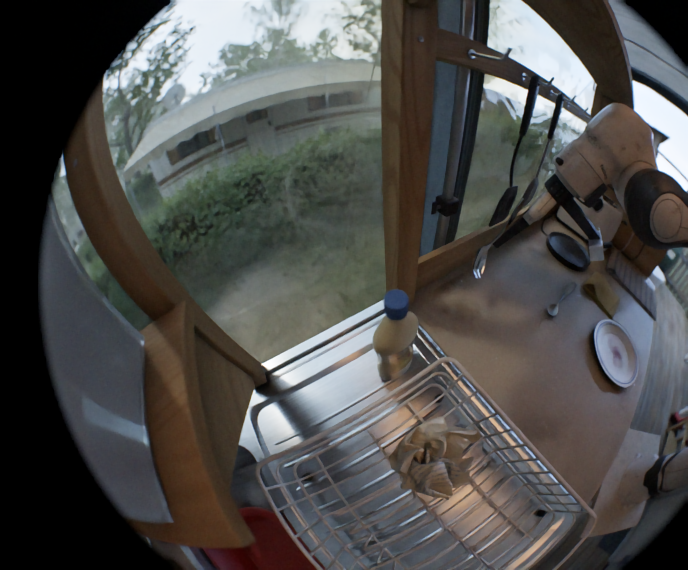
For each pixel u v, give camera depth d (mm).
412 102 177
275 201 2078
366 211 2971
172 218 1511
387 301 228
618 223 521
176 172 2484
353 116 4145
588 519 164
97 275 798
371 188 2708
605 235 580
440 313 462
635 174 138
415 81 160
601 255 244
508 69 209
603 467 202
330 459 275
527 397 336
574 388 333
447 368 379
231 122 2691
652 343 1164
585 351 386
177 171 2490
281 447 276
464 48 162
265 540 199
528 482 230
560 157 236
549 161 4939
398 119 189
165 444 69
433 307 472
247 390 255
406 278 387
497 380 363
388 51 140
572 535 375
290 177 1980
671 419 578
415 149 222
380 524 203
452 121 304
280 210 2112
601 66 170
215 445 118
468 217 3162
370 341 415
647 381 942
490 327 439
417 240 335
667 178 90
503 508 206
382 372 334
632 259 598
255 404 315
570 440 265
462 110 282
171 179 2481
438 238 493
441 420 294
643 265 572
